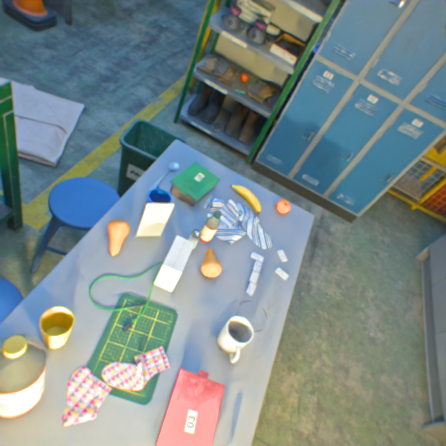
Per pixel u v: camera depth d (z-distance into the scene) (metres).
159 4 4.129
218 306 1.178
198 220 1.375
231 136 2.906
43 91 2.621
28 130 2.245
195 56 2.515
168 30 3.837
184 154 1.582
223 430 0.963
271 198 1.601
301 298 2.270
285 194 2.851
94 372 0.939
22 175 2.128
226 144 2.989
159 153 2.125
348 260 2.629
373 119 2.320
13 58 2.724
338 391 1.973
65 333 0.880
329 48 2.153
